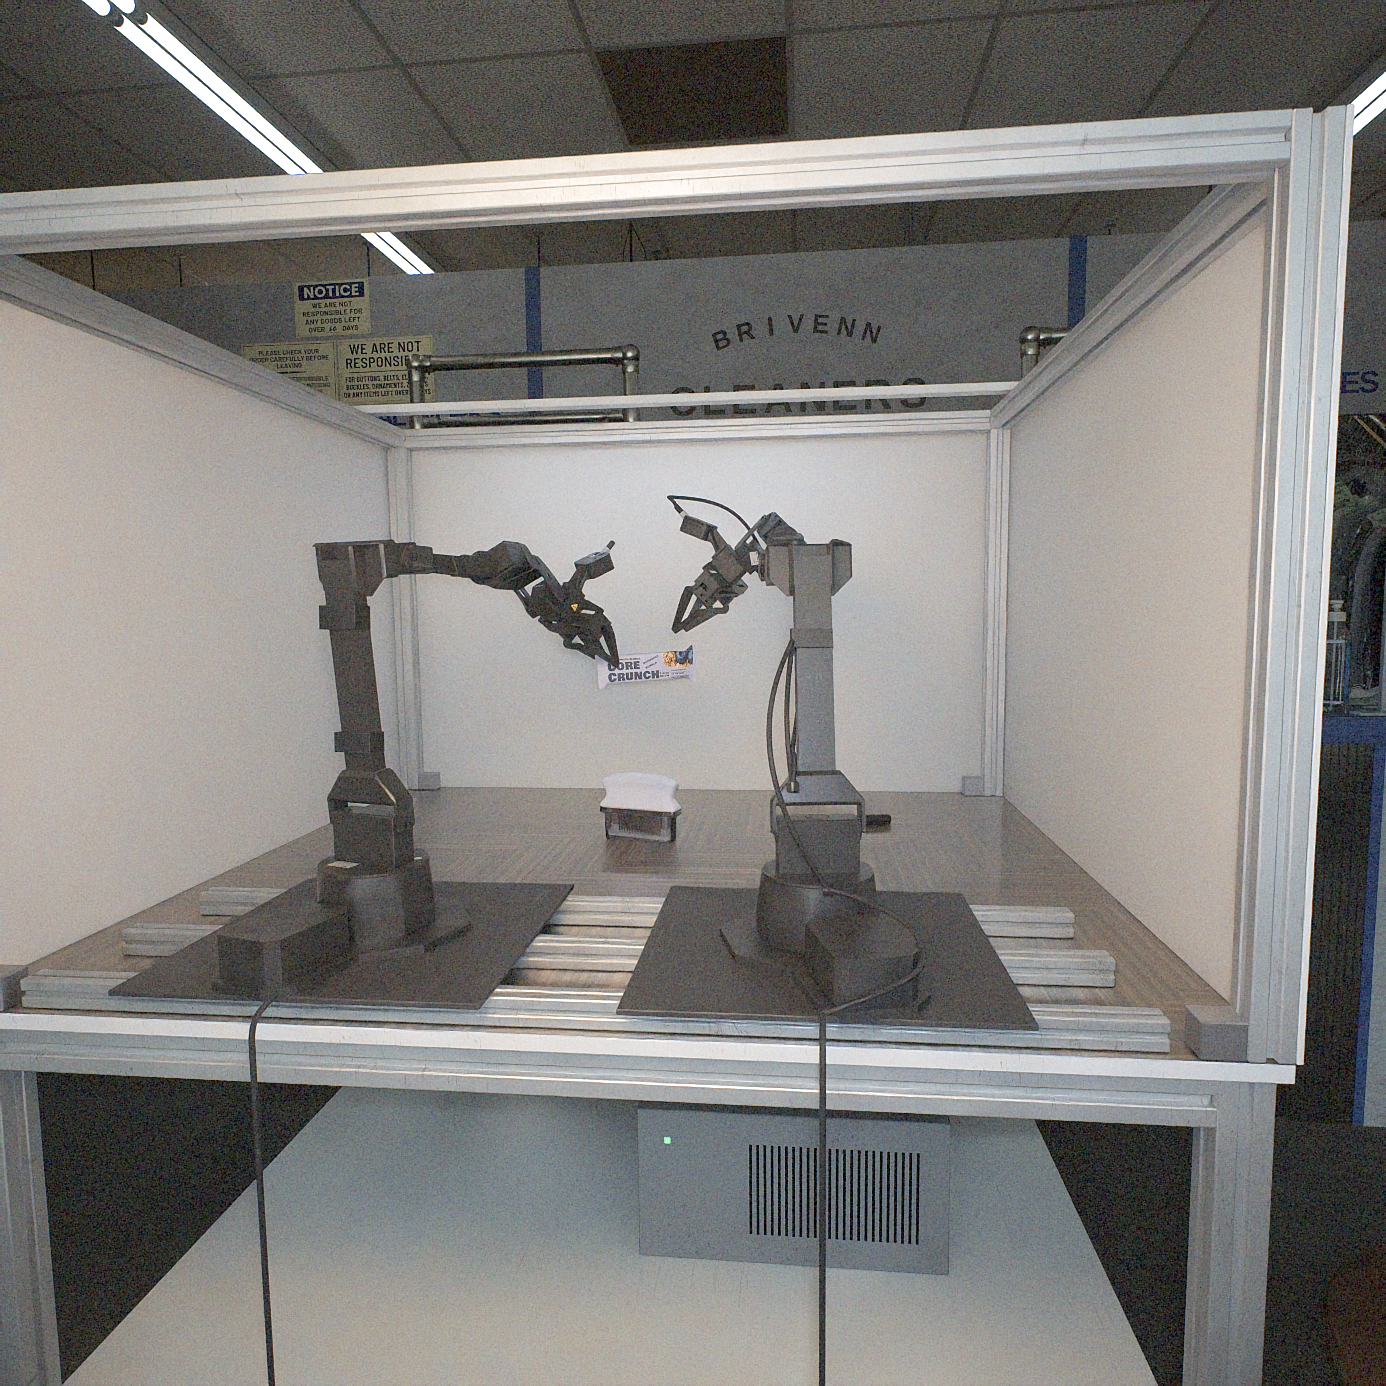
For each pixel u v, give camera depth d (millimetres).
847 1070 866
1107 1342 1159
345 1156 1571
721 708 2040
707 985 907
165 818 1313
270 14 2644
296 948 913
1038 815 1670
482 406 1822
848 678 2003
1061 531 1524
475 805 1922
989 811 1813
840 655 2001
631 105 3147
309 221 841
